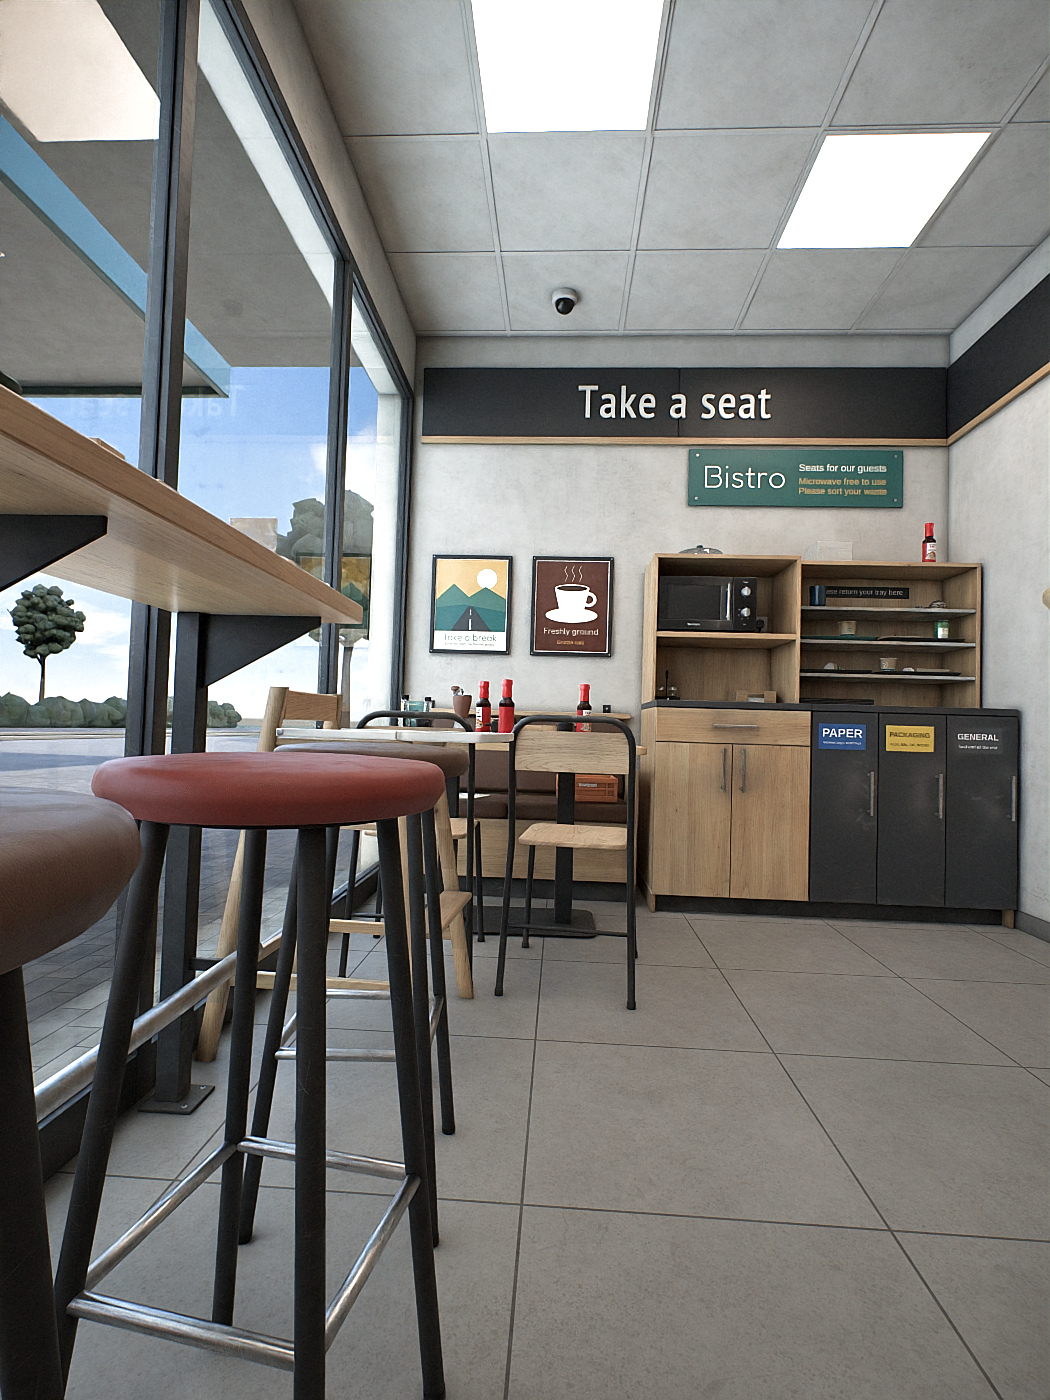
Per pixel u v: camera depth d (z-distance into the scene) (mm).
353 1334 881
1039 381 2855
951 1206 1157
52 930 237
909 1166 1261
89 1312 593
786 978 2219
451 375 3663
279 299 3570
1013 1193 1195
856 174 2544
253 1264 989
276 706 1645
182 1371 824
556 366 3651
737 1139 1329
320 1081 581
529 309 3434
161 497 754
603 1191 1168
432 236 2941
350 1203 1121
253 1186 1037
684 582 3192
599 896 3147
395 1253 1018
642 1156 1267
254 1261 995
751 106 2288
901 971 2318
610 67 2161
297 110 2052
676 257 3026
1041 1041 1807
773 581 3504
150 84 2378
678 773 2970
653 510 3595
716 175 2575
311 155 2169
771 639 3160
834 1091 1520
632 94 2251
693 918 2902
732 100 2268
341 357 2555
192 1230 1051
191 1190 754
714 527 3574
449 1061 1316
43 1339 344
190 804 546
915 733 2919
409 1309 921
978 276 3091
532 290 3284
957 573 3323
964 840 2893
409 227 2892
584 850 3119
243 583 1106
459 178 2625
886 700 3474
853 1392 823
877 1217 1125
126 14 2143
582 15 2006
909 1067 1642
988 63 2119
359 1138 1297
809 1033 1813
